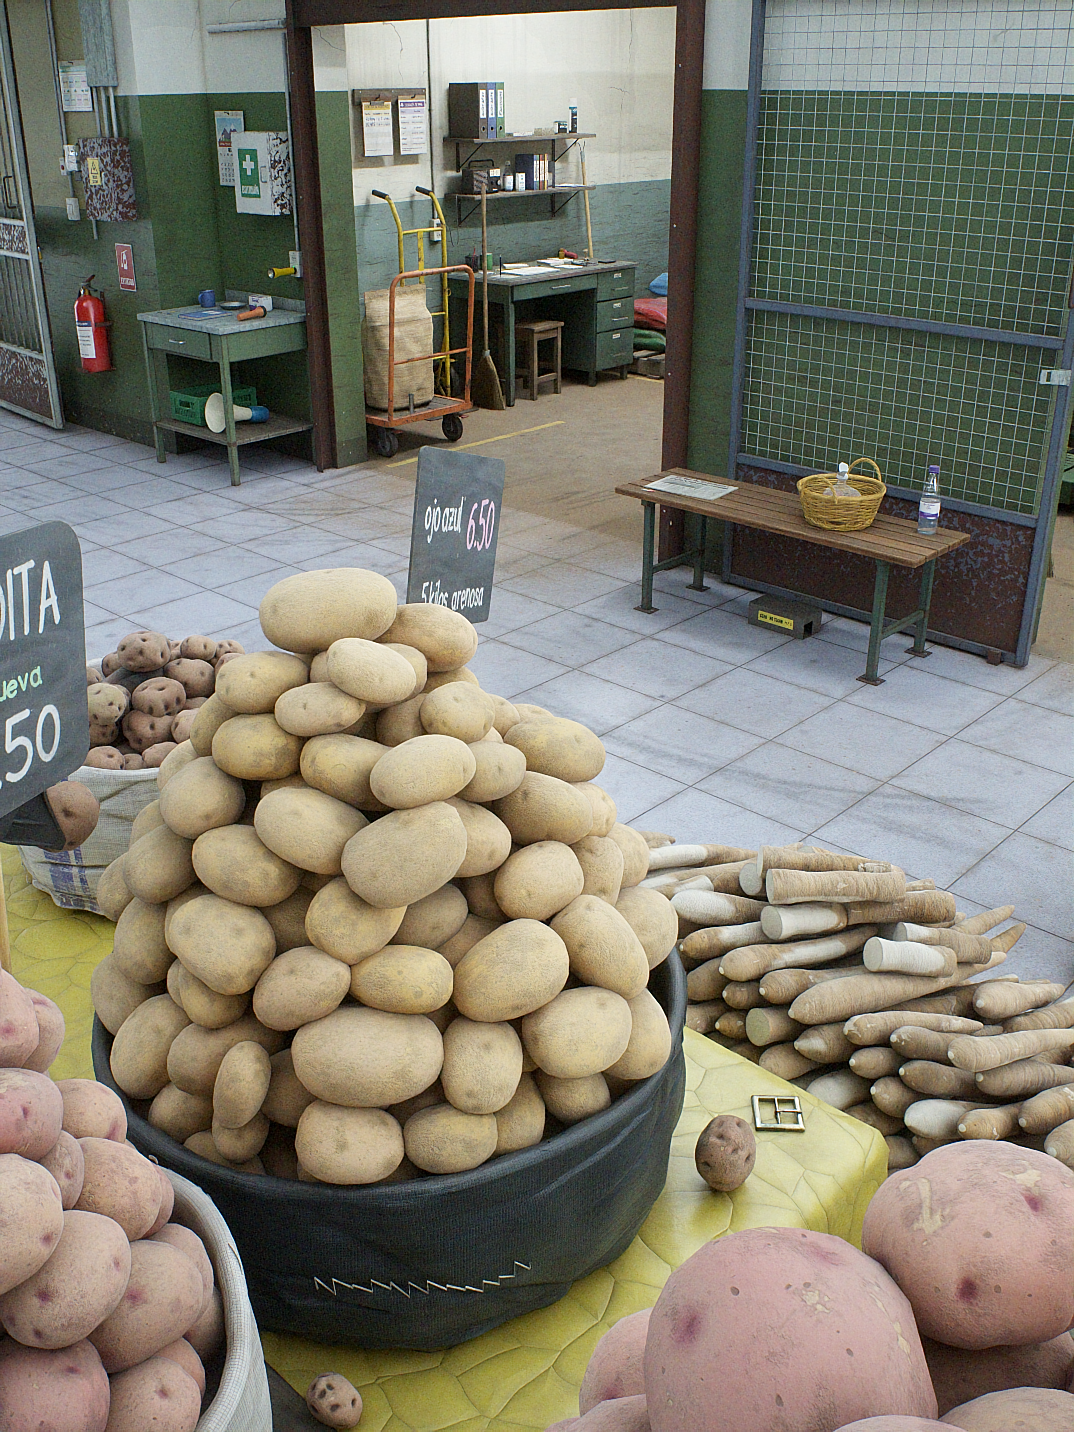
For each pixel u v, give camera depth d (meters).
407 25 7.497
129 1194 0.859
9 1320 0.763
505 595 5.241
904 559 4.199
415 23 7.533
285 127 6.396
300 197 6.323
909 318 4.434
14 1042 0.822
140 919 1.215
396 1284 1.133
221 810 1.154
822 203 4.589
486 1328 1.197
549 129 8.245
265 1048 1.142
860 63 4.327
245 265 6.961
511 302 8.692
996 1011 1.736
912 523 4.526
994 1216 0.355
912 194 4.354
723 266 4.951
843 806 3.717
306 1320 1.166
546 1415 1.138
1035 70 3.954
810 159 4.504
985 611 4.597
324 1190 1.083
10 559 0.858
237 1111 1.086
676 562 5.127
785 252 4.752
